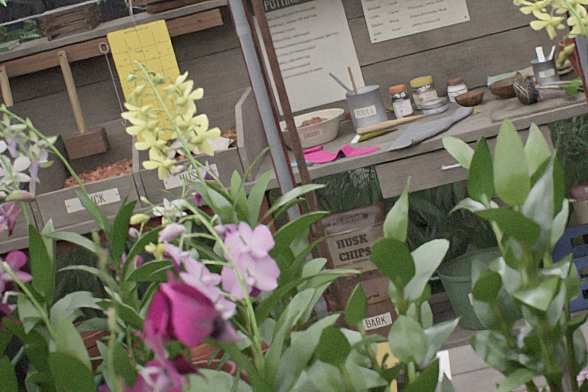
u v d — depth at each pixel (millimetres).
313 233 5193
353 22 5161
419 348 2086
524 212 1923
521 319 4835
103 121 5273
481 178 2521
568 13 2863
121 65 2890
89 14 5058
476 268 2158
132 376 2186
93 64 5238
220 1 4993
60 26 5188
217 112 5093
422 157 4626
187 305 1315
